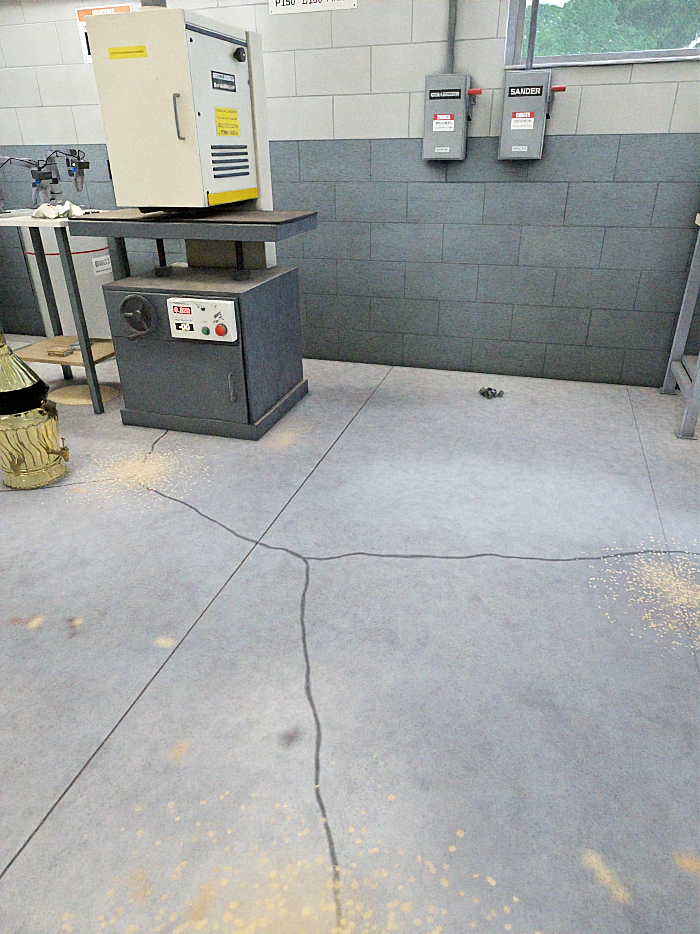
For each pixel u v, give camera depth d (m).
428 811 1.233
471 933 1.041
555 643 1.643
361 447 2.730
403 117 3.130
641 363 3.313
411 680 1.536
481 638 1.663
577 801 1.247
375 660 1.597
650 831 1.191
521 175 3.088
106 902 1.092
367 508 2.269
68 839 1.192
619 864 1.137
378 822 1.214
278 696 1.496
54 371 3.731
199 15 2.234
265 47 3.176
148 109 2.313
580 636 1.665
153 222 2.555
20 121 3.757
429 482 2.437
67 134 3.705
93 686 1.532
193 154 2.338
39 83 3.617
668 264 3.070
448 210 3.261
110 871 1.138
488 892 1.098
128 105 2.329
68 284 2.823
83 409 3.176
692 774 1.297
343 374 3.609
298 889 1.106
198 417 2.841
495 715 1.438
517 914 1.066
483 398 3.237
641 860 1.143
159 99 2.285
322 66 3.137
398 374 3.596
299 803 1.252
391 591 1.844
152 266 3.927
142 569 1.957
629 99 2.824
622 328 3.264
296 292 3.065
